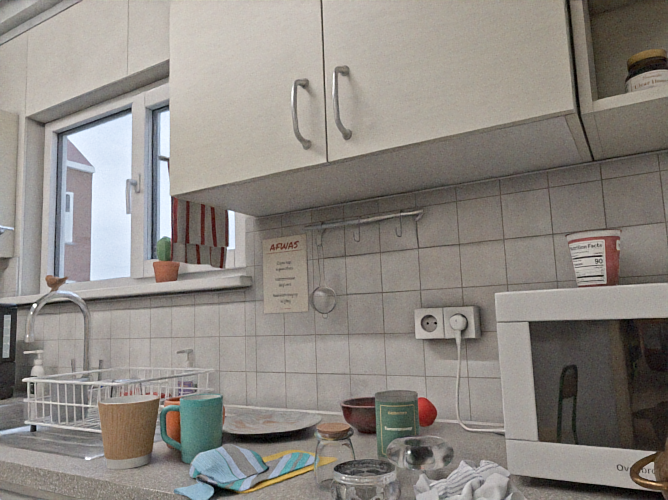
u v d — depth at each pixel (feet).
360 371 4.220
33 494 3.164
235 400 4.856
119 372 5.723
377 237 4.246
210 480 2.369
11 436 3.953
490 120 2.781
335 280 4.414
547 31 2.669
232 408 4.775
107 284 6.442
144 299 5.618
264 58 3.637
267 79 3.606
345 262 4.379
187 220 4.371
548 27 2.669
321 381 4.399
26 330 5.055
